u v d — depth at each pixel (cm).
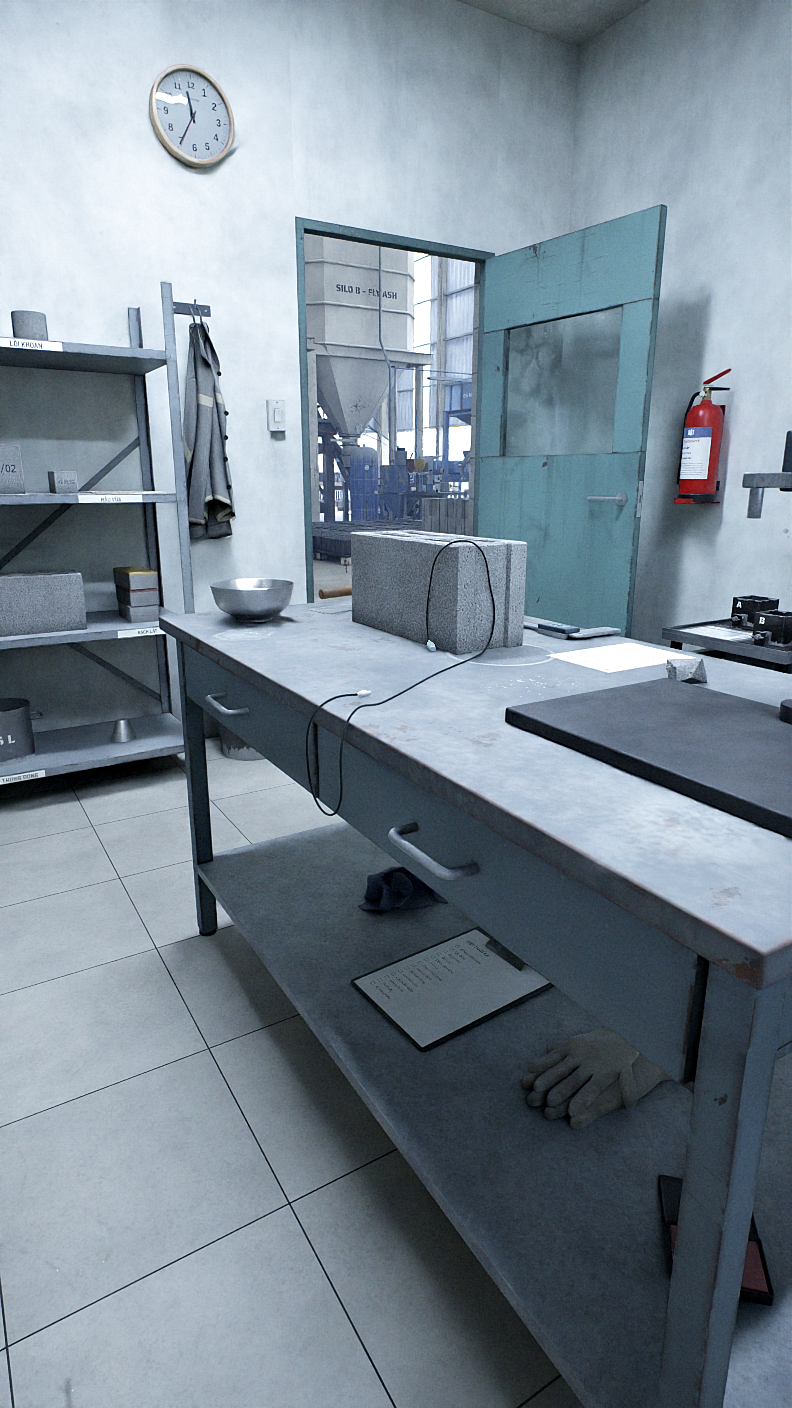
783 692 112.4
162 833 248.8
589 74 353.6
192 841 187.8
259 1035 158.6
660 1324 85.7
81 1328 104.3
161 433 301.0
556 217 370.9
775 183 288.5
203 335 292.4
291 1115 138.8
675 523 346.7
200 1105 141.0
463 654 136.6
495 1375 98.8
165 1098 142.6
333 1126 136.4
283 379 320.8
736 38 293.7
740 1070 57.3
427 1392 97.0
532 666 127.9
